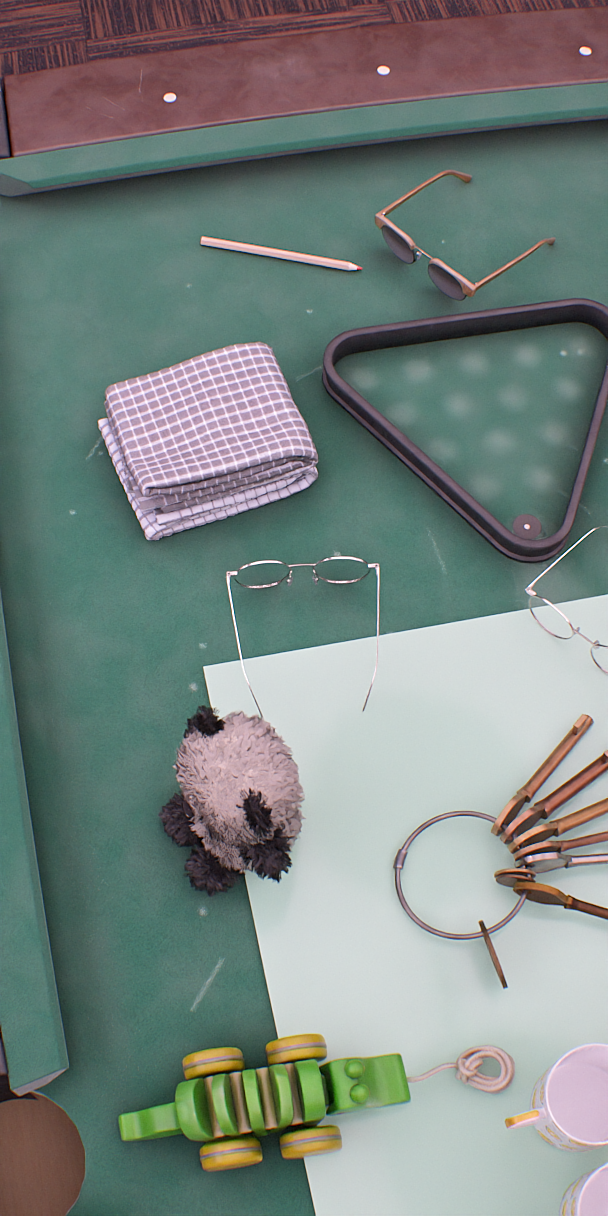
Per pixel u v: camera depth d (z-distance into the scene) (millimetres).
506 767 1273
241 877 1227
